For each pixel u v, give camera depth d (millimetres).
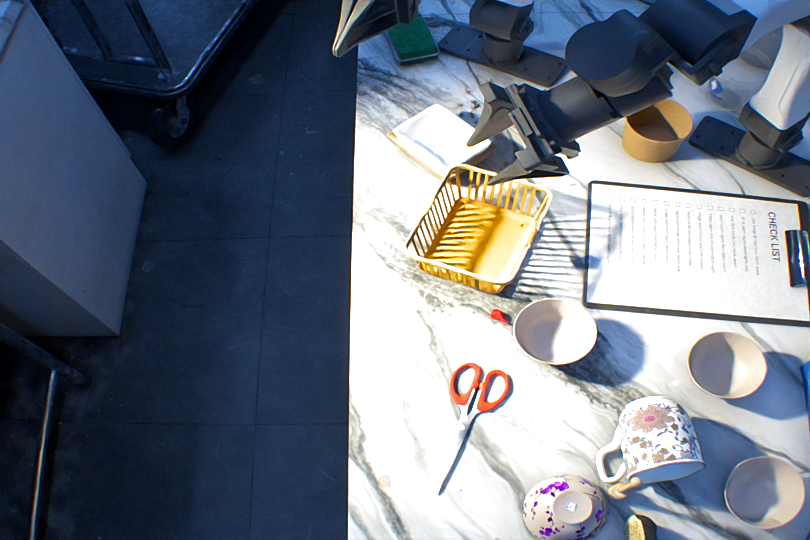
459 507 850
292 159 2226
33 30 1506
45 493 1745
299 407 1842
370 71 1196
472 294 989
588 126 653
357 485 869
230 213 2139
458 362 942
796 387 899
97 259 1848
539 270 1002
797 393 895
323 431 1808
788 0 614
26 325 1882
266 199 2158
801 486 791
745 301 959
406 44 1184
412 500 857
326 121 2293
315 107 2324
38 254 1547
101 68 2079
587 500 800
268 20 2543
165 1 2213
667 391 908
